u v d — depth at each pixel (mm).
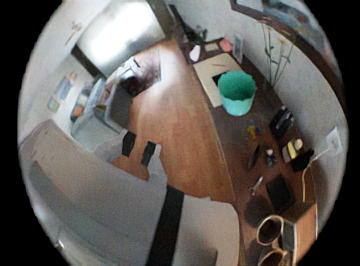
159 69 2569
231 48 785
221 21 779
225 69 705
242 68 660
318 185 198
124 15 2360
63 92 2301
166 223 52
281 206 287
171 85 2135
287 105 447
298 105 345
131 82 2893
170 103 1945
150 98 2218
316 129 234
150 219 54
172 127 1731
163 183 85
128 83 2954
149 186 70
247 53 686
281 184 330
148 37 3352
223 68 715
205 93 685
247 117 527
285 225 199
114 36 2858
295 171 304
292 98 382
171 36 3425
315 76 170
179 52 2613
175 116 1791
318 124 216
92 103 2953
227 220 71
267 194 350
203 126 1547
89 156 60
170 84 2160
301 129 356
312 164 270
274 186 343
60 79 2121
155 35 3357
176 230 51
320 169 200
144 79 2644
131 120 2184
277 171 367
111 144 86
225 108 579
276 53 371
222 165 1254
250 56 665
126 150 101
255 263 204
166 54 2823
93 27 2170
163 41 3445
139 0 2088
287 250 127
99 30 2397
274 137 430
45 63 823
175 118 1775
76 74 2948
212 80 704
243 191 404
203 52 880
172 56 2641
